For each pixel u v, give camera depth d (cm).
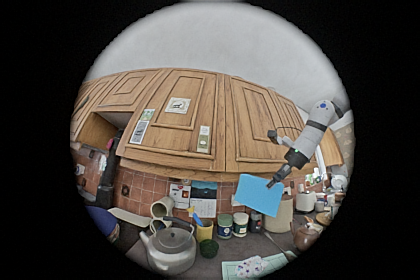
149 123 36.6
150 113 38.3
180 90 48.6
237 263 17.1
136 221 32.7
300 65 73.8
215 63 104.5
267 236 29.5
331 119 13.0
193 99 46.9
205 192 58.6
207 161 34.7
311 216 34.5
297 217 41.0
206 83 55.7
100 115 40.2
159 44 71.2
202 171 37.4
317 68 63.5
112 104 35.8
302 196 50.5
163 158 31.9
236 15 42.1
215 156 36.0
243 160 36.7
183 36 66.7
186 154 33.5
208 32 63.5
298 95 124.7
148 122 36.2
